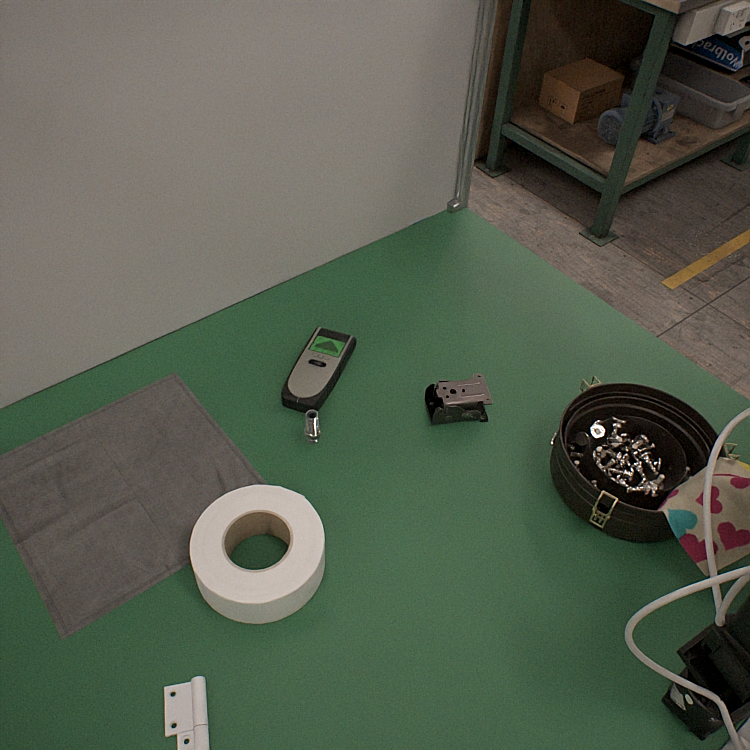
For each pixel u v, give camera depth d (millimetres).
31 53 802
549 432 1059
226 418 1058
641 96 2452
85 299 1036
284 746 761
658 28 2303
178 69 919
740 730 789
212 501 959
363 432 1048
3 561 893
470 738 772
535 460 1023
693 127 3020
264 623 850
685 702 765
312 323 1200
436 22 1136
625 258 2797
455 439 1044
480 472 1006
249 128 1037
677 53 3513
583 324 1219
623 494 941
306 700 793
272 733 769
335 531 936
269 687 801
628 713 794
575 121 3001
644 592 892
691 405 1103
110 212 979
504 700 800
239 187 1088
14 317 982
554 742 772
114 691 793
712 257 2817
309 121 1096
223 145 1027
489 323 1213
